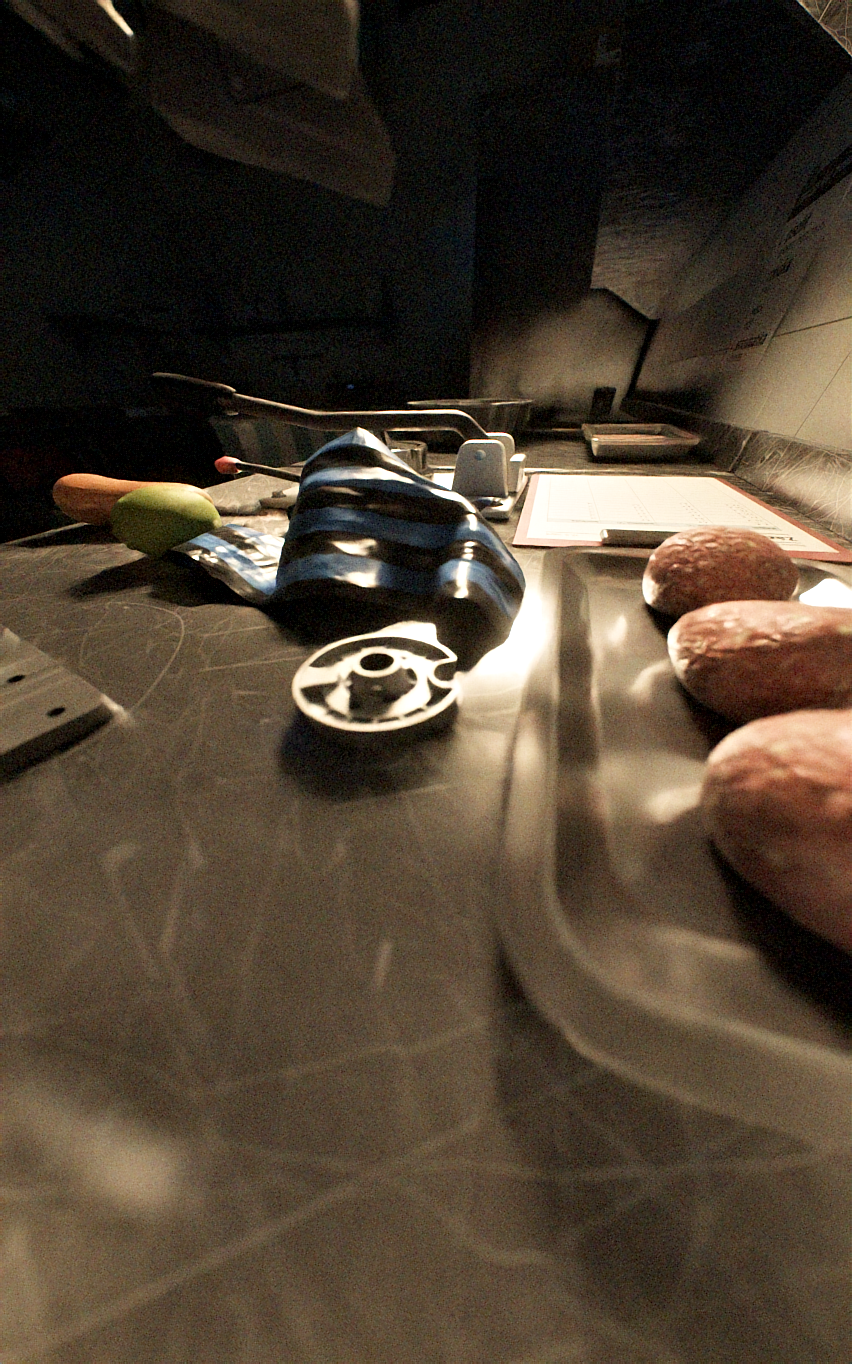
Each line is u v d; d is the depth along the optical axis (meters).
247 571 0.242
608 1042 0.059
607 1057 0.058
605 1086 0.066
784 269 0.547
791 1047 0.059
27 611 0.224
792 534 0.292
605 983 0.065
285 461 1.884
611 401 1.463
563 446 0.778
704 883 0.090
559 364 1.847
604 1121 0.063
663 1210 0.056
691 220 0.938
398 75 2.020
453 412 0.367
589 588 0.222
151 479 2.517
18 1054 0.071
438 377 3.017
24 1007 0.077
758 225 0.697
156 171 2.527
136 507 0.248
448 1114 0.064
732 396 0.639
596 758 0.120
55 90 2.071
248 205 2.542
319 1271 0.053
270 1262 0.054
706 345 0.842
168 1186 0.059
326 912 0.090
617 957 0.072
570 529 0.316
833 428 0.378
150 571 0.271
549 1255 0.054
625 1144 0.061
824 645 0.105
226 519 0.380
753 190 0.767
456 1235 0.055
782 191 0.627
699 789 0.111
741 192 0.806
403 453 0.383
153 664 0.176
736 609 0.130
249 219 2.593
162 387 0.410
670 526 0.316
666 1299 0.051
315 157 0.122
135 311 2.488
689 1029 0.060
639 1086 0.066
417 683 0.144
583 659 0.162
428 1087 0.067
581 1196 0.057
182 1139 0.063
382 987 0.078
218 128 0.120
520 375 1.918
